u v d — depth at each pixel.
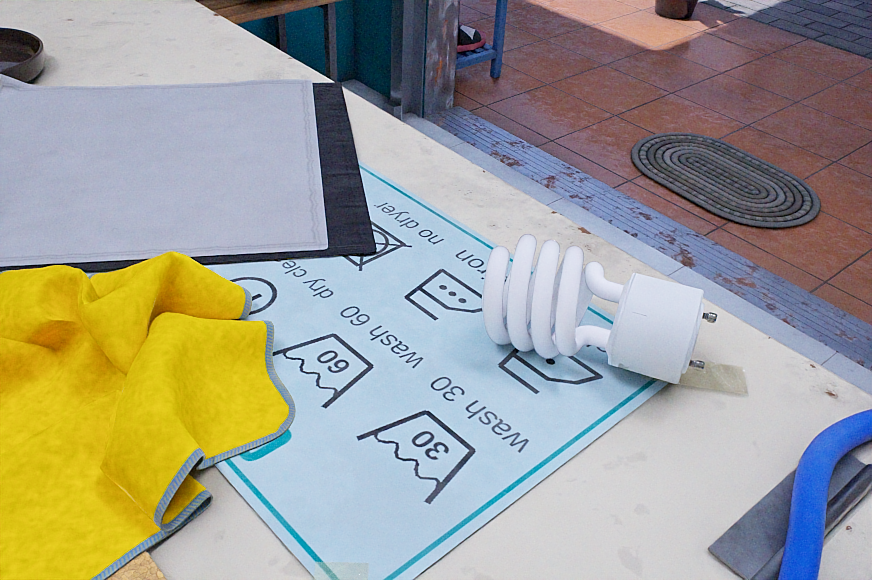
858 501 0.346
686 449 0.368
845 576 0.319
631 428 0.377
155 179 0.524
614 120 2.688
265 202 0.508
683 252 2.093
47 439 0.335
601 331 0.389
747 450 0.369
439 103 2.658
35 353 0.378
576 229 0.506
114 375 0.385
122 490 0.334
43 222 0.481
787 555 0.310
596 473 0.355
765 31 3.402
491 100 2.772
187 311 0.408
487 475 0.350
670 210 2.259
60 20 0.747
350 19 2.737
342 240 0.481
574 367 0.406
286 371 0.396
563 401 0.387
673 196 2.319
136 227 0.481
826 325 1.882
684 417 0.383
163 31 0.735
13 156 0.539
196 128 0.582
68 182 0.517
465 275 0.462
